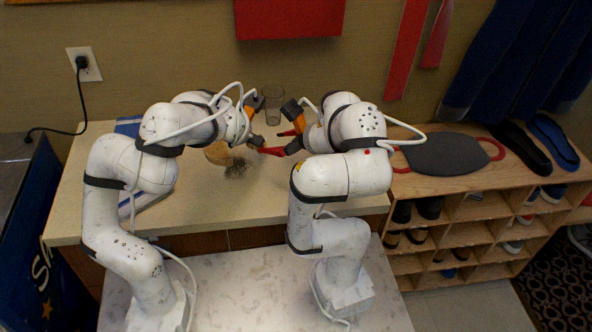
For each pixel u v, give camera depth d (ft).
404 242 5.122
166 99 4.228
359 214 3.623
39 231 3.965
